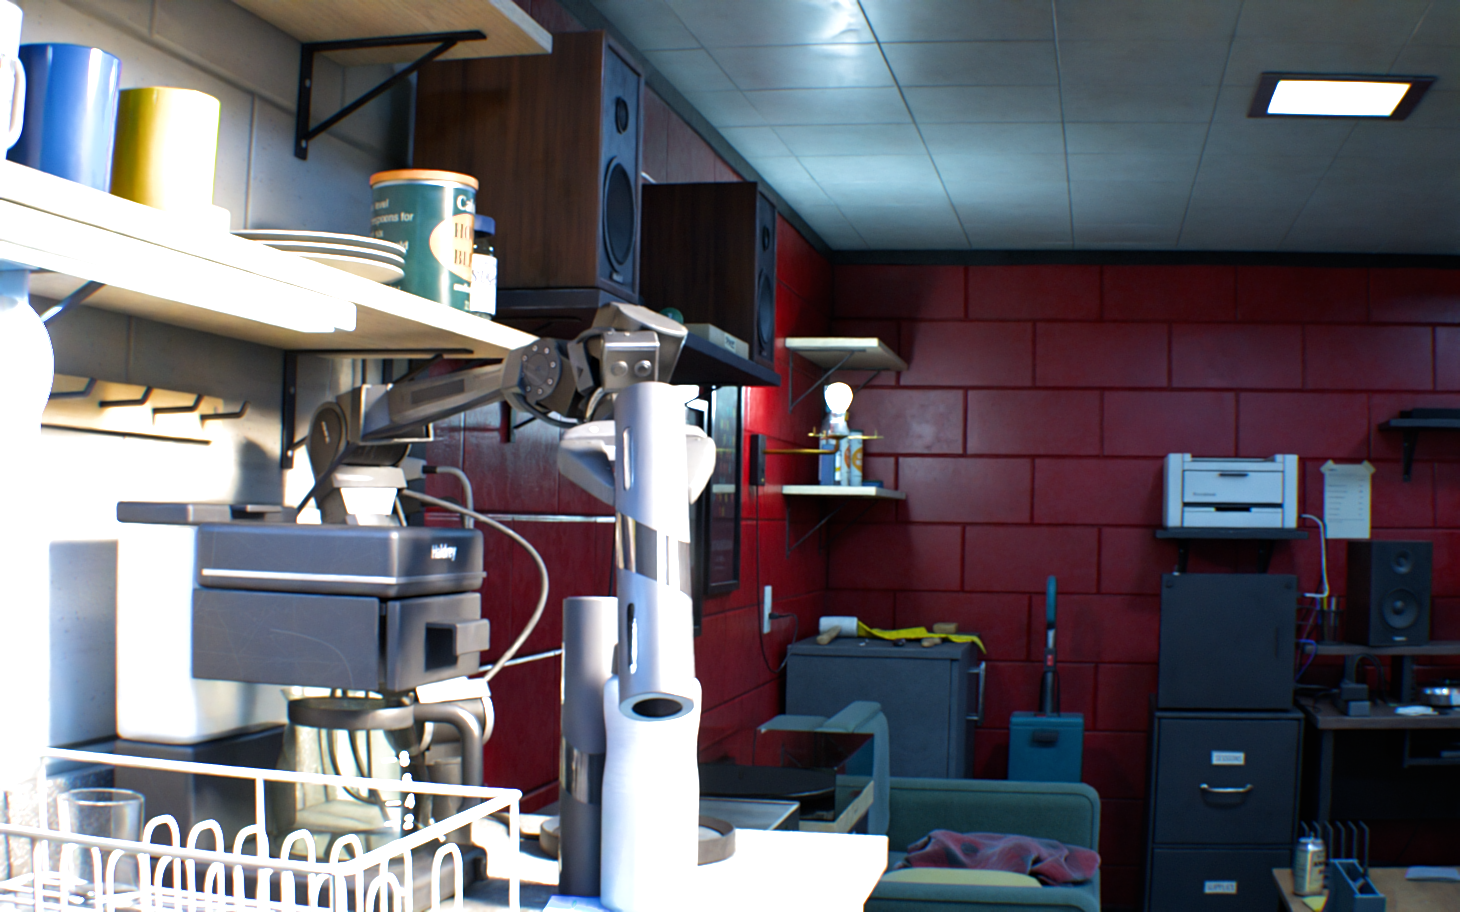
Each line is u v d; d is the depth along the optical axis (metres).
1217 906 4.252
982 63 3.004
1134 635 4.946
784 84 3.208
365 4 1.586
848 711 3.838
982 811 4.046
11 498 1.248
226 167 1.577
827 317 5.140
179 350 1.502
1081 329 5.025
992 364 5.080
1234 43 2.776
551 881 1.418
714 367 2.506
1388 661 4.769
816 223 4.735
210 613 1.261
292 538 1.248
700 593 3.454
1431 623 4.745
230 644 1.256
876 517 5.135
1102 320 5.012
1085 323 5.023
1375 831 4.748
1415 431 4.631
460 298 1.591
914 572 5.102
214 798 1.295
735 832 1.559
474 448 2.249
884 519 5.130
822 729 3.495
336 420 1.581
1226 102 3.182
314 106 1.759
